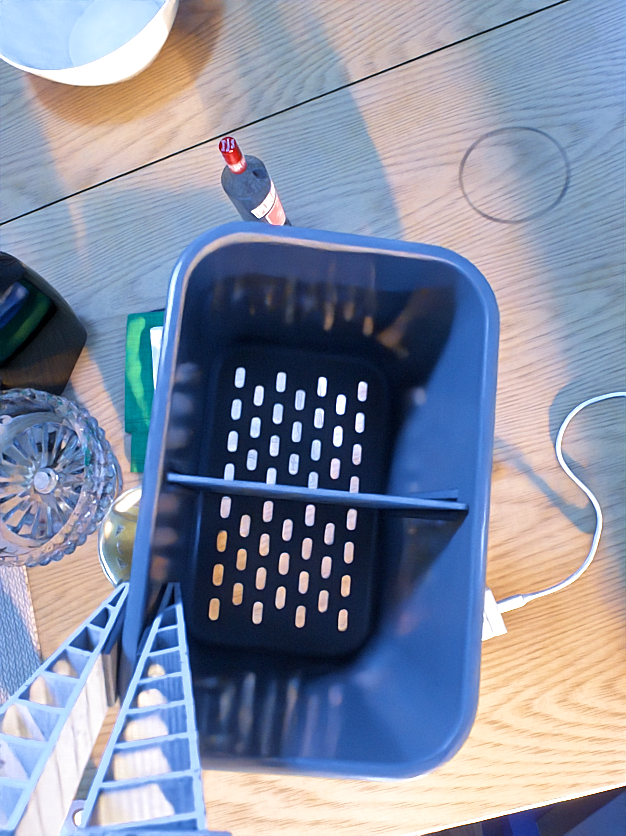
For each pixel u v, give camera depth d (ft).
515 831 3.422
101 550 1.753
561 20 2.076
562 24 2.073
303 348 0.981
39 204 2.345
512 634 1.766
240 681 0.760
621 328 1.860
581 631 1.734
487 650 1.771
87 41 2.417
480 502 0.582
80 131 2.371
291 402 0.978
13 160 2.407
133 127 2.327
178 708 0.458
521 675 1.742
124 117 2.343
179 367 0.608
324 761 0.543
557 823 3.231
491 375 0.599
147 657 0.509
